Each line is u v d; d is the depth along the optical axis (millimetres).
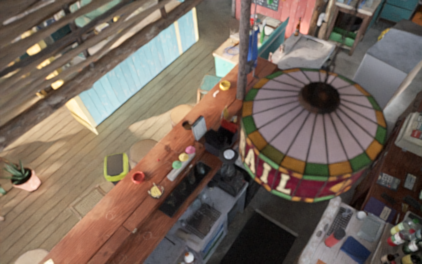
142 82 4325
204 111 2538
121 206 2060
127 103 4223
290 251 3014
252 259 2974
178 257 2228
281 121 687
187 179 2202
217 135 2141
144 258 1911
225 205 2461
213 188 2537
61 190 3464
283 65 3274
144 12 1187
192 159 2265
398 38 3442
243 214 3249
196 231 2331
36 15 848
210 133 2161
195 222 2373
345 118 673
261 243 3062
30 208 3345
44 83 986
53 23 901
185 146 2336
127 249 1932
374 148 673
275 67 2833
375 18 5153
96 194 2527
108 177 3028
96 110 3833
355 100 720
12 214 3309
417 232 1908
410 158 2535
